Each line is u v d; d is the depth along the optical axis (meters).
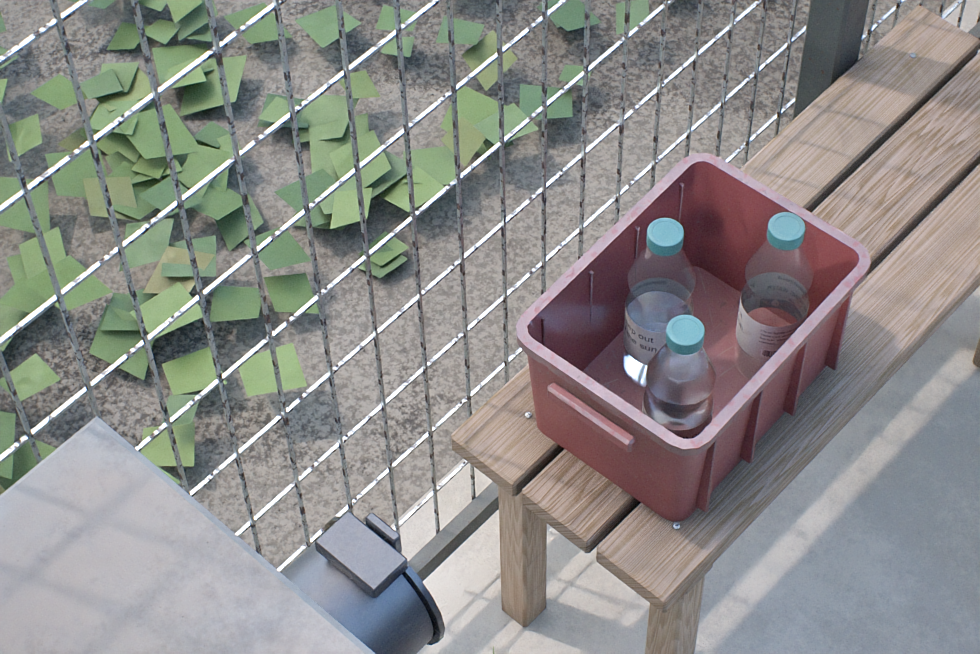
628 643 2.302
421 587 1.401
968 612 2.314
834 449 2.451
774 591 2.337
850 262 1.916
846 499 2.408
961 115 2.211
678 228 1.846
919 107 2.245
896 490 2.414
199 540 1.293
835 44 2.220
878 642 2.294
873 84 2.242
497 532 2.394
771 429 1.972
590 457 1.936
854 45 2.248
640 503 1.929
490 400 2.002
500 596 2.343
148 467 1.327
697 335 1.774
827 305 1.863
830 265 1.941
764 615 2.318
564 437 1.947
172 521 1.302
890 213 2.131
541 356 1.837
